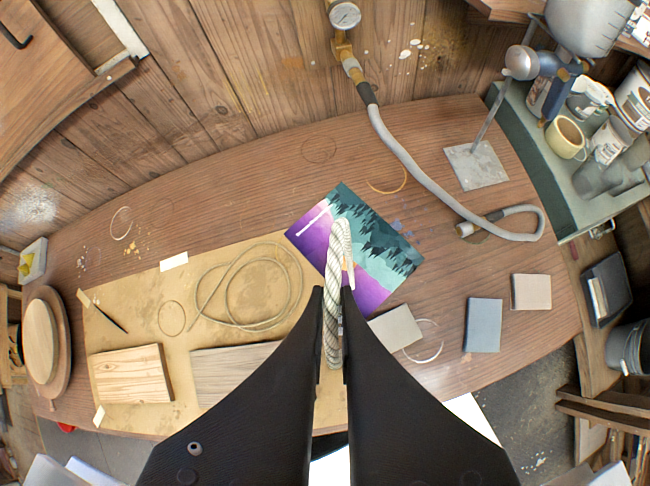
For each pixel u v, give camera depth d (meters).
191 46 0.333
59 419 0.426
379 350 0.079
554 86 0.247
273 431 0.051
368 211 0.497
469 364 0.396
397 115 0.557
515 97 0.499
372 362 0.074
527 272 0.425
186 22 0.289
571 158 0.437
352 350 0.080
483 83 0.543
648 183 0.390
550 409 0.957
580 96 0.406
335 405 0.405
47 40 0.178
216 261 0.505
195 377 0.425
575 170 0.427
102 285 0.526
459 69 0.495
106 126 0.404
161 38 0.297
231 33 0.336
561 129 0.447
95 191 0.558
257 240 0.507
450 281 0.443
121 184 0.579
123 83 0.340
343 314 0.101
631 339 0.582
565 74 0.191
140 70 0.333
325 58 0.420
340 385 0.414
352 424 0.056
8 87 0.187
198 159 0.603
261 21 0.331
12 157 0.296
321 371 0.425
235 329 0.462
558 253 0.424
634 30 0.187
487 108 0.591
